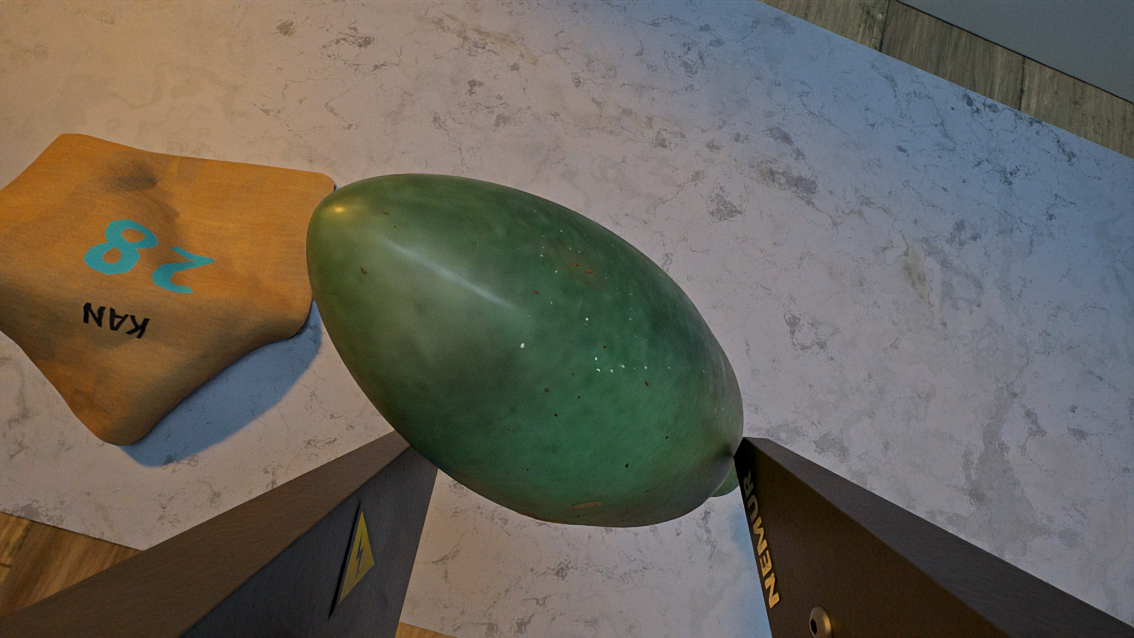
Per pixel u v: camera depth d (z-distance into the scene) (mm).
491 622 269
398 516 99
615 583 283
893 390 337
